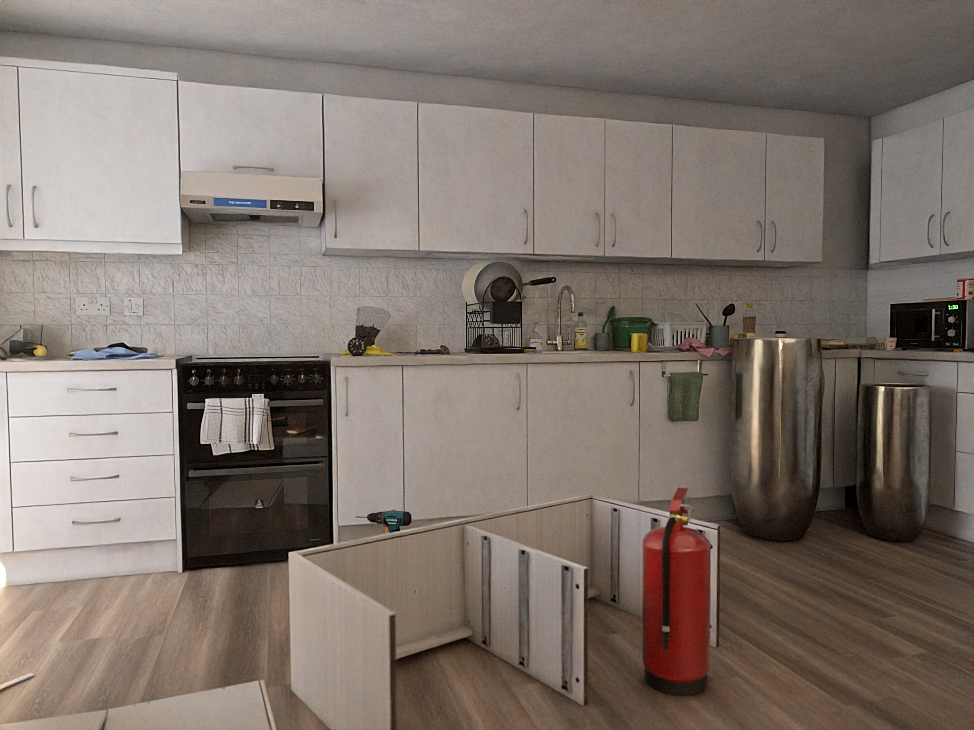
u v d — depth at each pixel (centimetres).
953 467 346.0
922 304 377.7
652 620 201.5
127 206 315.2
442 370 332.0
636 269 421.5
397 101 346.5
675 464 369.4
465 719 187.7
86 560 297.7
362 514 324.6
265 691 199.8
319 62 366.0
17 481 284.8
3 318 330.7
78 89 307.7
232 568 310.5
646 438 364.0
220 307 357.2
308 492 318.5
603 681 207.9
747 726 183.7
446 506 335.6
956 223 372.8
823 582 289.5
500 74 384.9
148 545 304.2
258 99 328.5
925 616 254.3
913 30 331.4
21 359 285.0
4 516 284.1
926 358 357.0
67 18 314.6
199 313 354.6
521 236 367.6
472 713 190.7
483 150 359.8
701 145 394.9
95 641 236.9
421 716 189.3
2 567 289.1
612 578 264.8
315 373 316.9
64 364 285.8
